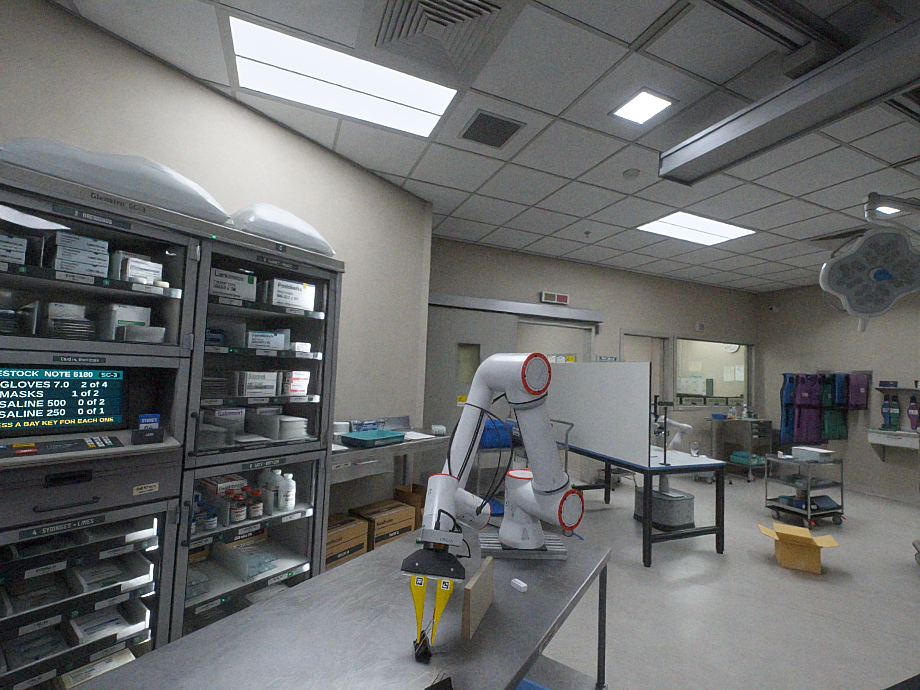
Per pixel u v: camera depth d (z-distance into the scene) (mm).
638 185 3340
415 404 3707
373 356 3316
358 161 3138
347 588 1079
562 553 1298
